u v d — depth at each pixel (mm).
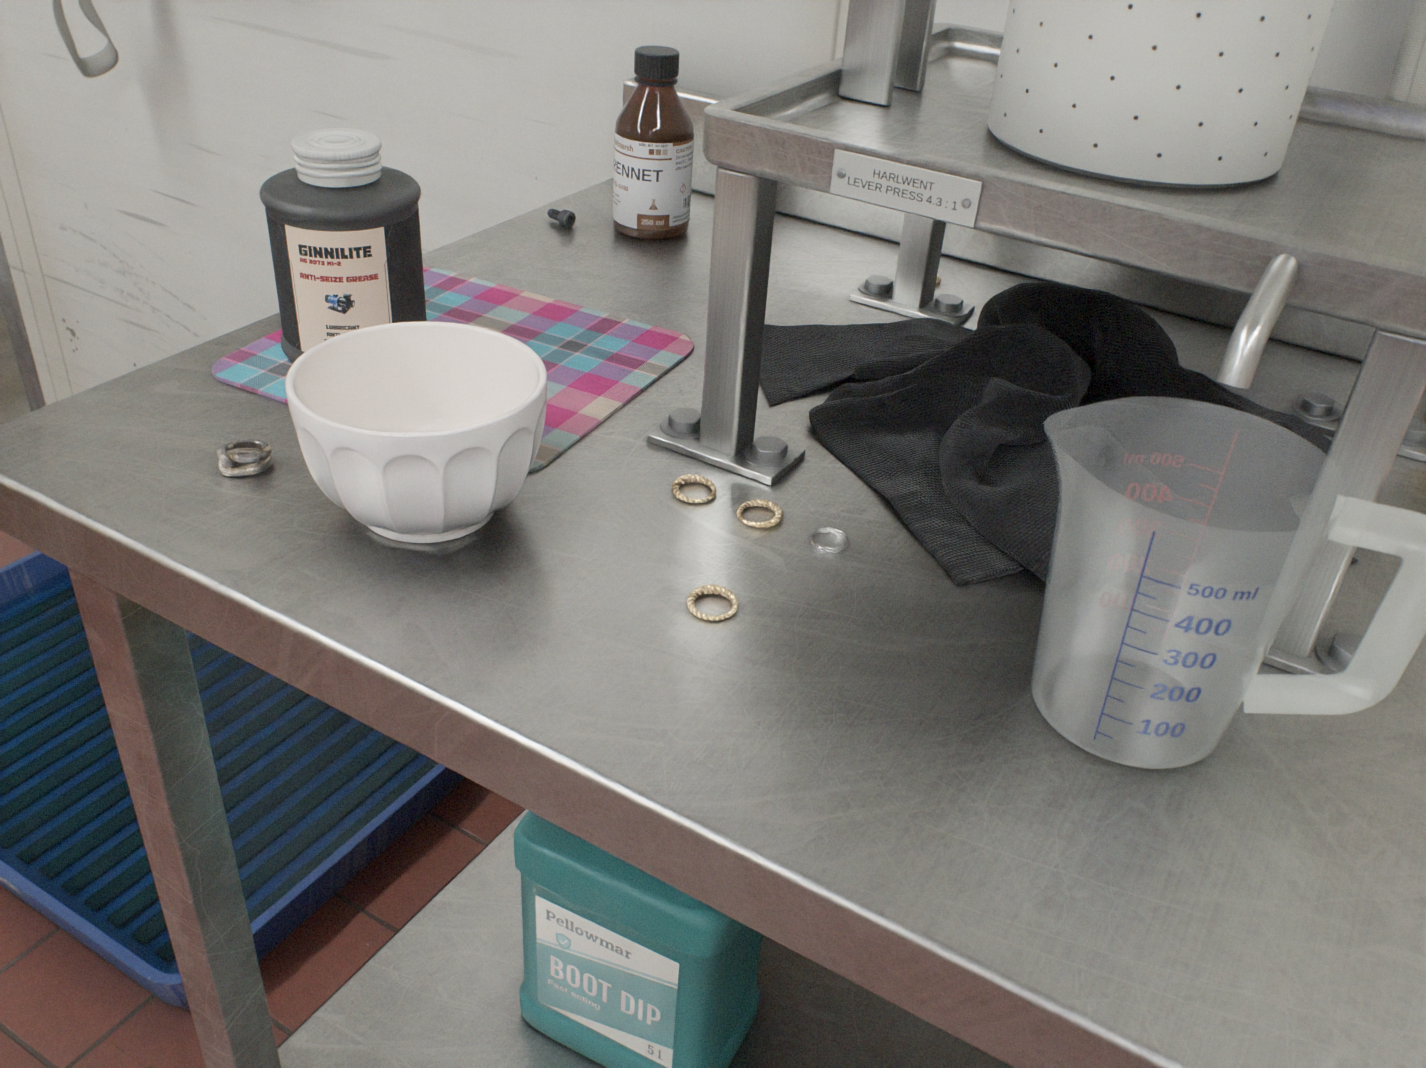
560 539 605
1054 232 518
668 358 778
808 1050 1075
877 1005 1117
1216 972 414
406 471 545
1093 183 570
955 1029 428
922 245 842
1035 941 420
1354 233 532
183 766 782
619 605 564
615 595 570
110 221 1585
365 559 581
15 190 1666
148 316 1636
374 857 1468
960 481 629
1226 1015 400
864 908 428
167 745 764
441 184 1260
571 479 653
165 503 610
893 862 445
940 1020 430
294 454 657
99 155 1535
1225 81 543
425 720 516
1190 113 550
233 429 675
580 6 1082
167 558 573
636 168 926
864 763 487
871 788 476
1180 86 544
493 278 875
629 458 675
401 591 562
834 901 432
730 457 673
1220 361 833
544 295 855
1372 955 424
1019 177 522
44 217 1659
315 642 534
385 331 623
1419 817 481
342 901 1422
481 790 1580
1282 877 451
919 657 545
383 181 711
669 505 638
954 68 750
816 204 1006
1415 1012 405
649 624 553
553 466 663
